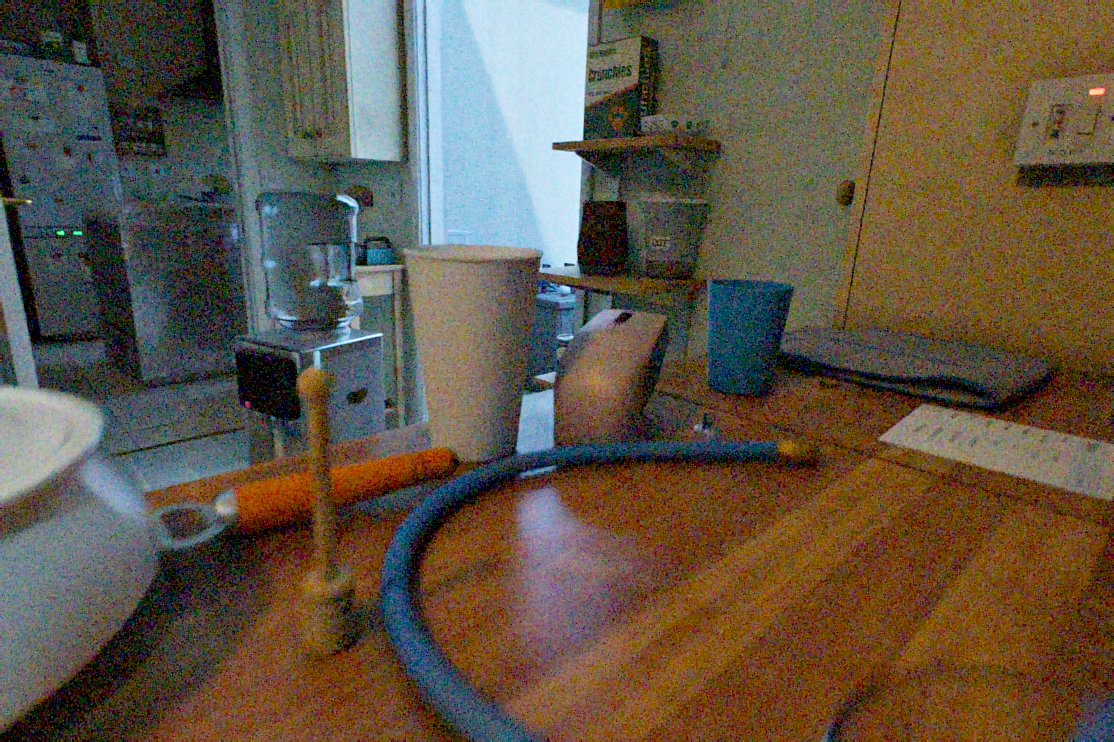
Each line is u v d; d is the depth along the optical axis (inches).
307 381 8.36
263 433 61.18
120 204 129.75
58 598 7.42
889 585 11.52
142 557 8.96
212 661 9.16
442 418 15.82
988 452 18.00
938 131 30.24
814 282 53.21
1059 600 11.33
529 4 134.22
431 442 16.62
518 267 14.70
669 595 10.96
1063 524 14.07
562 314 130.29
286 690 8.66
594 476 15.53
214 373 144.04
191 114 188.12
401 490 14.48
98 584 7.95
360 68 88.09
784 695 8.86
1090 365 27.58
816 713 8.58
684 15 58.31
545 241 151.81
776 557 12.27
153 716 8.22
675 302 61.09
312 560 11.66
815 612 10.67
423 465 13.85
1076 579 12.00
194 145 190.21
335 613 9.30
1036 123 26.45
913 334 32.32
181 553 11.79
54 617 7.32
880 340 29.32
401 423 106.47
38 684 7.10
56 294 165.11
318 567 9.27
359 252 94.69
